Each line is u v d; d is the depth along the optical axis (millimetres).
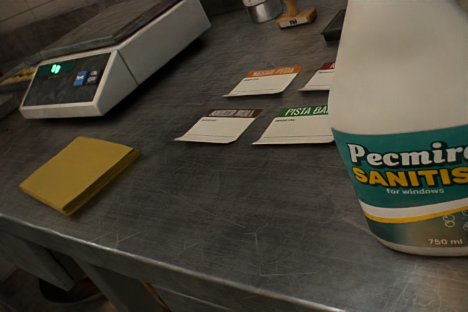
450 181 244
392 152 246
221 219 399
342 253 316
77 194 513
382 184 263
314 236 340
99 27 827
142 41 760
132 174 532
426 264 283
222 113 574
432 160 240
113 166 541
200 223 405
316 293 297
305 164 419
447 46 214
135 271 421
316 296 295
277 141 462
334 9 741
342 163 399
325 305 287
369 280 289
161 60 790
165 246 397
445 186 247
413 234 276
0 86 1180
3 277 1672
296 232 350
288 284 312
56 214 522
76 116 741
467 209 251
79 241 458
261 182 421
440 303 257
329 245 327
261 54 699
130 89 739
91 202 514
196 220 411
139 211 460
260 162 450
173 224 420
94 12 1218
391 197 266
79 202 516
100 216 481
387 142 243
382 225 287
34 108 806
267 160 448
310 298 295
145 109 691
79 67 767
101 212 487
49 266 628
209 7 1004
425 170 245
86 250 460
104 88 701
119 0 1139
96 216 484
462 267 271
